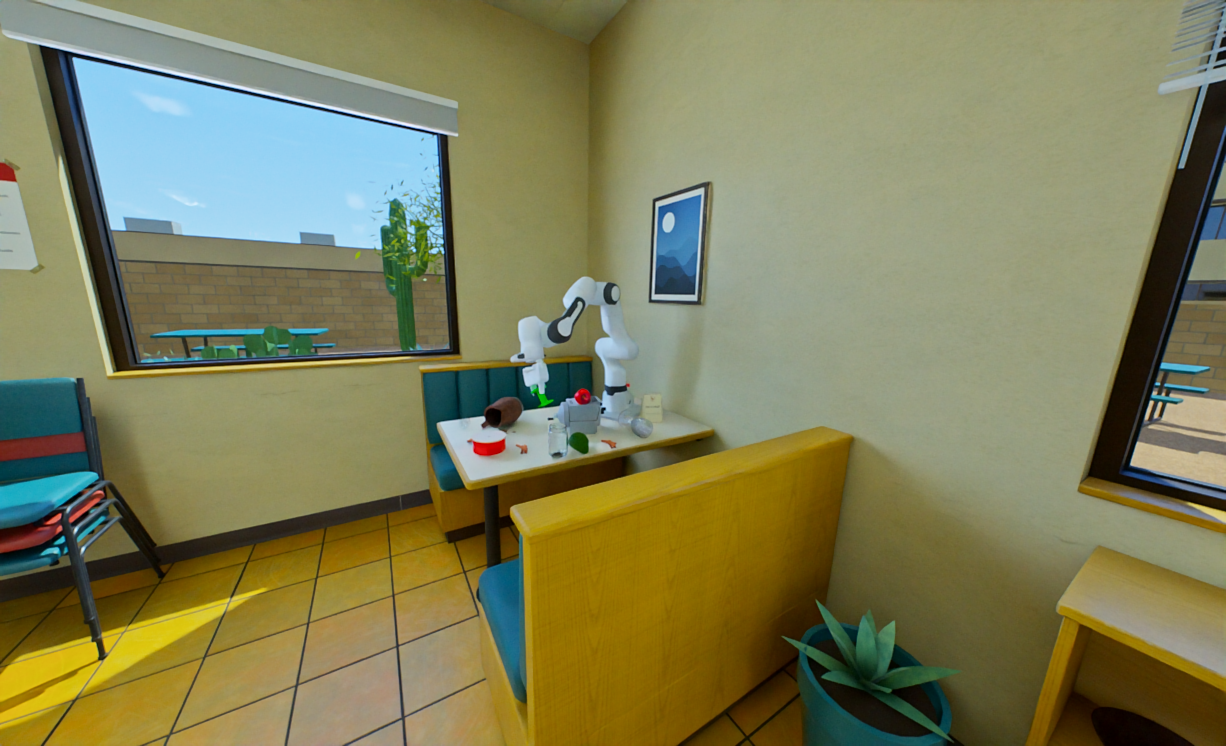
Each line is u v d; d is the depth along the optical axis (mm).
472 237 2424
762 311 1615
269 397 2052
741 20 1581
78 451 1609
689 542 992
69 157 1627
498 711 1171
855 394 1327
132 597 1742
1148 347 861
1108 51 827
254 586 1824
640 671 985
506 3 2232
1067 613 710
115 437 1791
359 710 1297
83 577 1403
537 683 819
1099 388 876
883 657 1055
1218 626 671
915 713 938
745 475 1050
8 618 1617
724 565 1088
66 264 1628
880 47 1179
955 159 1053
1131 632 654
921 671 1002
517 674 974
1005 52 956
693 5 1789
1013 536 1019
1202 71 771
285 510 2179
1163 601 725
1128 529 859
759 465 1076
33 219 1564
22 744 1178
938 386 1128
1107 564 827
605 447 1634
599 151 2587
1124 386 893
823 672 1085
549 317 2785
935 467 1151
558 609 812
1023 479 994
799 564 1309
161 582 1835
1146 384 869
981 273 1028
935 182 1094
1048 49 897
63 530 1371
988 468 1050
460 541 2192
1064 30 875
